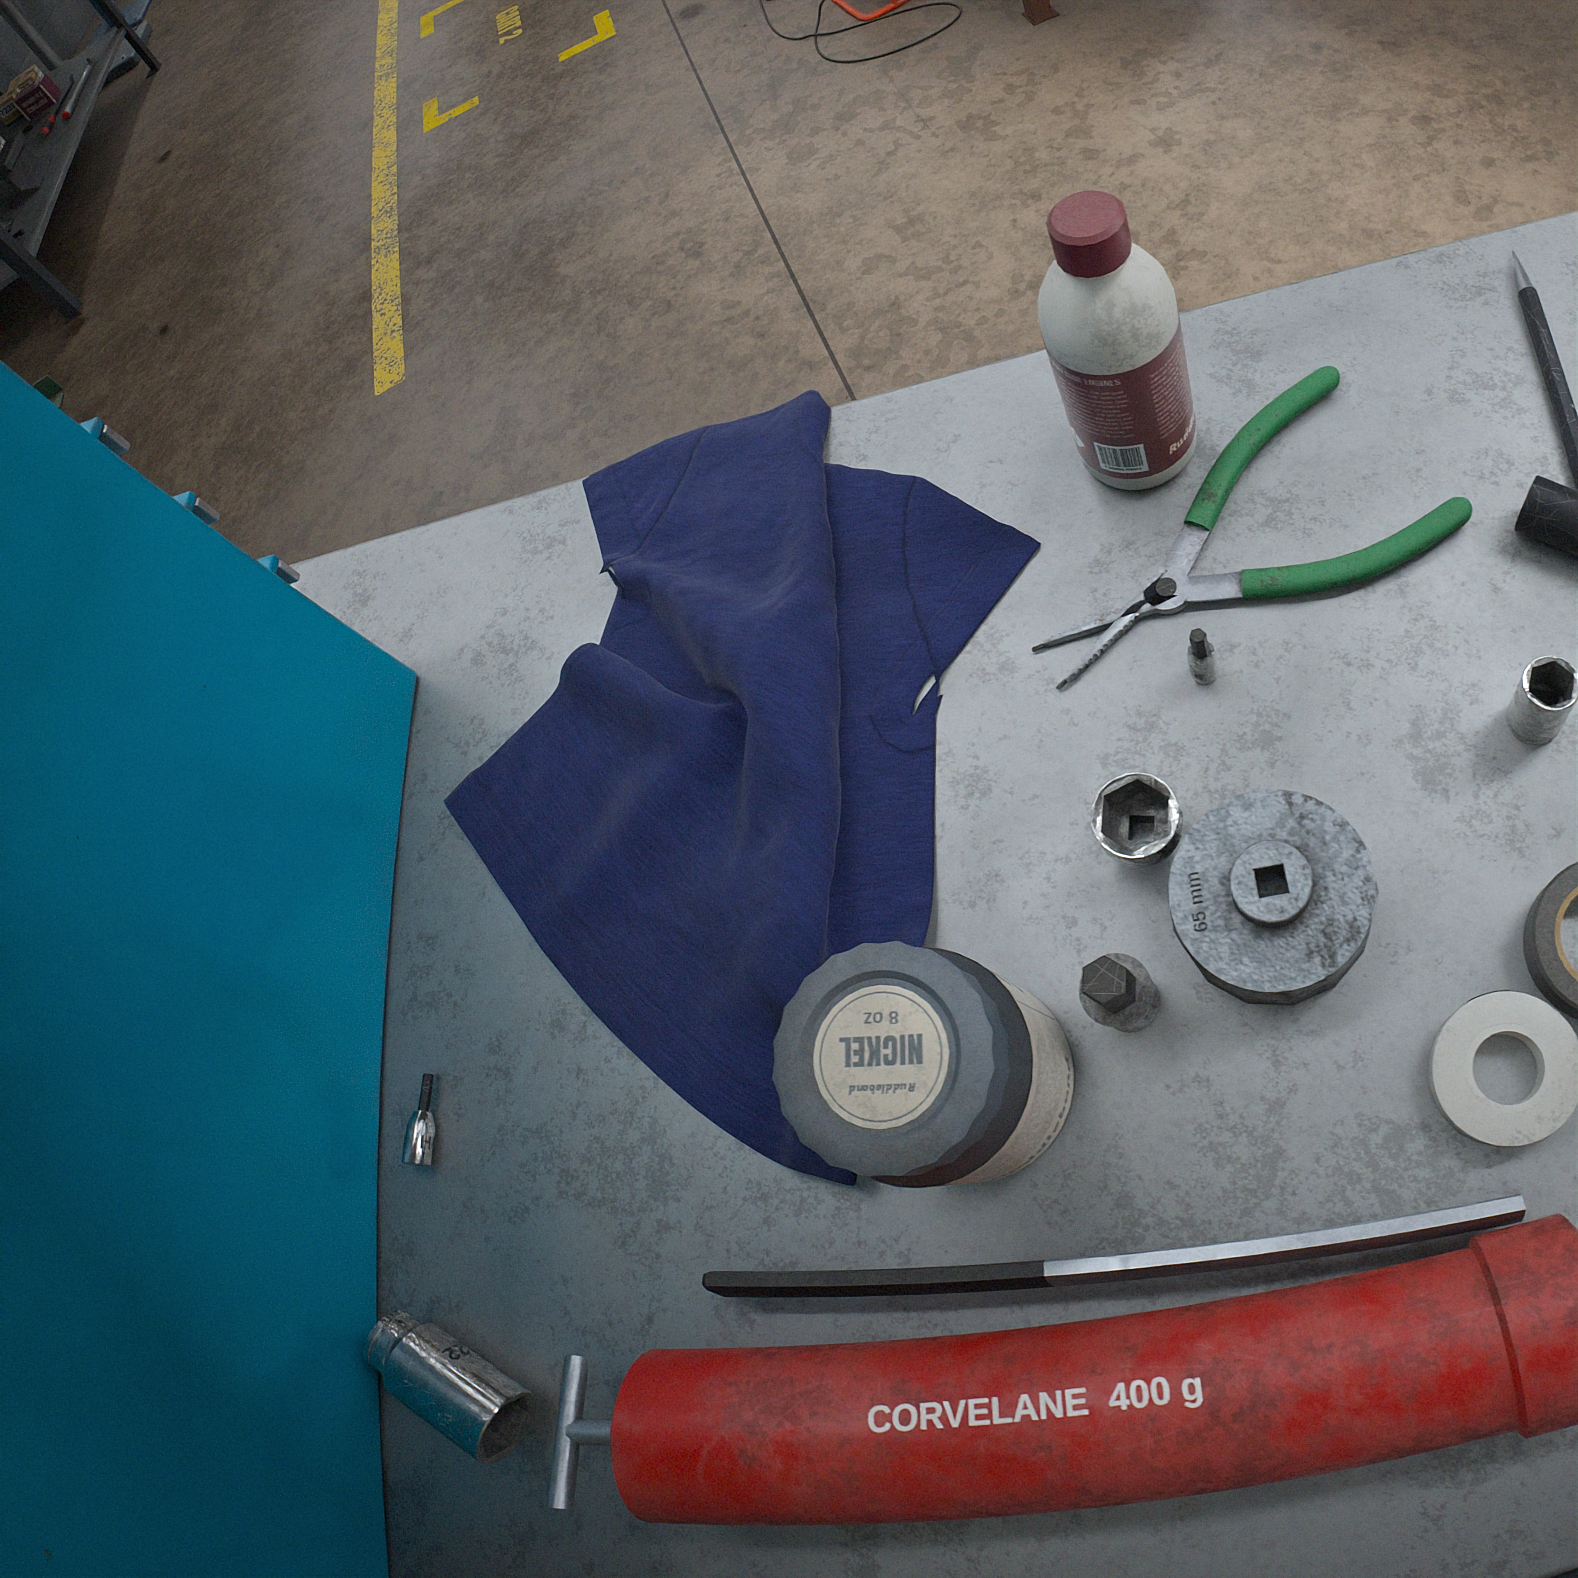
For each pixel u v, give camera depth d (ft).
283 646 1.311
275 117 9.778
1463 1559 0.808
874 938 1.284
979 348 6.292
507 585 1.692
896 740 1.443
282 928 1.146
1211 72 7.572
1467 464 1.591
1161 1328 0.887
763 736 1.376
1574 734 1.328
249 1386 0.808
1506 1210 0.945
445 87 9.333
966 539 1.622
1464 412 1.646
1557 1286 0.829
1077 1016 1.209
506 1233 1.094
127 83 11.493
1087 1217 1.070
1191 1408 0.809
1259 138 7.072
